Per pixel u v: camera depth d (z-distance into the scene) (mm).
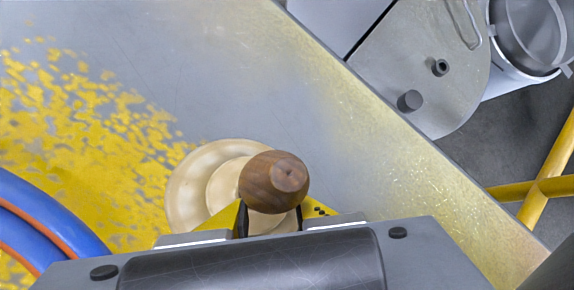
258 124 301
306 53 323
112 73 262
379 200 341
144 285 95
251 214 238
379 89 760
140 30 272
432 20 829
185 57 283
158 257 102
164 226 268
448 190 374
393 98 772
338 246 111
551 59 1311
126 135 263
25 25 244
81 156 251
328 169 323
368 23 760
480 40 839
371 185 339
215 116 288
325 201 320
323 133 324
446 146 1444
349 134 334
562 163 930
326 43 718
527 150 1622
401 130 357
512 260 401
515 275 402
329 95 329
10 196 222
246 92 300
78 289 111
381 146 347
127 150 262
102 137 257
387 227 150
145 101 269
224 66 294
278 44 313
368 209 336
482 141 1521
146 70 271
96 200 252
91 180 252
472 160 1492
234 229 169
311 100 322
